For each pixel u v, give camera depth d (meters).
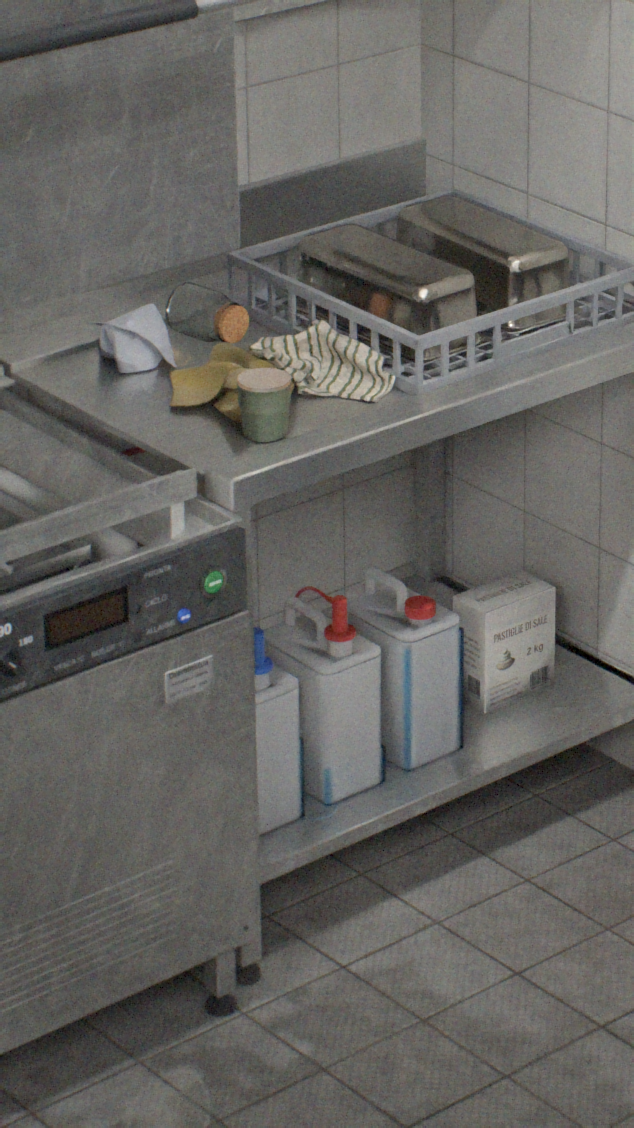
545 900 5.544
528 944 5.419
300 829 5.350
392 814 5.411
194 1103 5.004
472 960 5.373
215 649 4.928
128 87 4.510
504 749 5.601
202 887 5.055
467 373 5.296
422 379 5.232
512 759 5.575
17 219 4.448
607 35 5.505
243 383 5.046
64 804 4.813
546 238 5.519
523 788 5.886
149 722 4.880
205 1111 4.986
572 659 5.903
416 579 6.185
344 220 5.685
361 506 6.116
